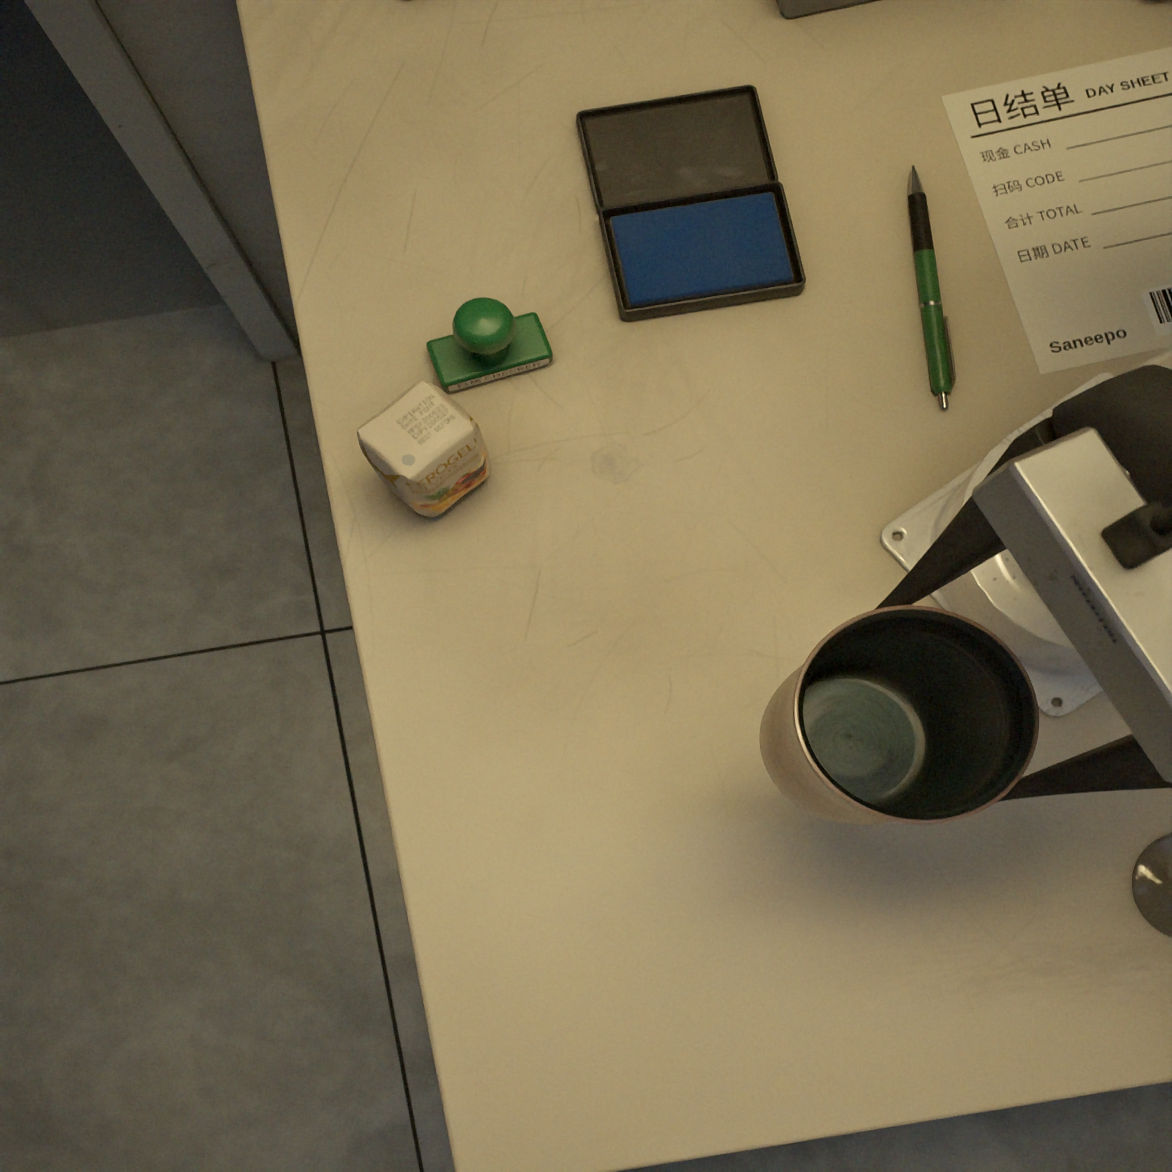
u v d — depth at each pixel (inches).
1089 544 16.35
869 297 35.65
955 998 33.02
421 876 33.63
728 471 35.02
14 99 70.83
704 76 36.62
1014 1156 62.48
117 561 67.16
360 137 36.51
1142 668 16.17
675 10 36.91
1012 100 36.33
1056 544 16.41
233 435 68.02
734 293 35.06
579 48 36.79
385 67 36.79
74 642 66.60
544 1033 33.04
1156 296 35.48
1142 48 36.56
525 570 34.72
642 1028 33.02
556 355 35.54
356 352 35.63
